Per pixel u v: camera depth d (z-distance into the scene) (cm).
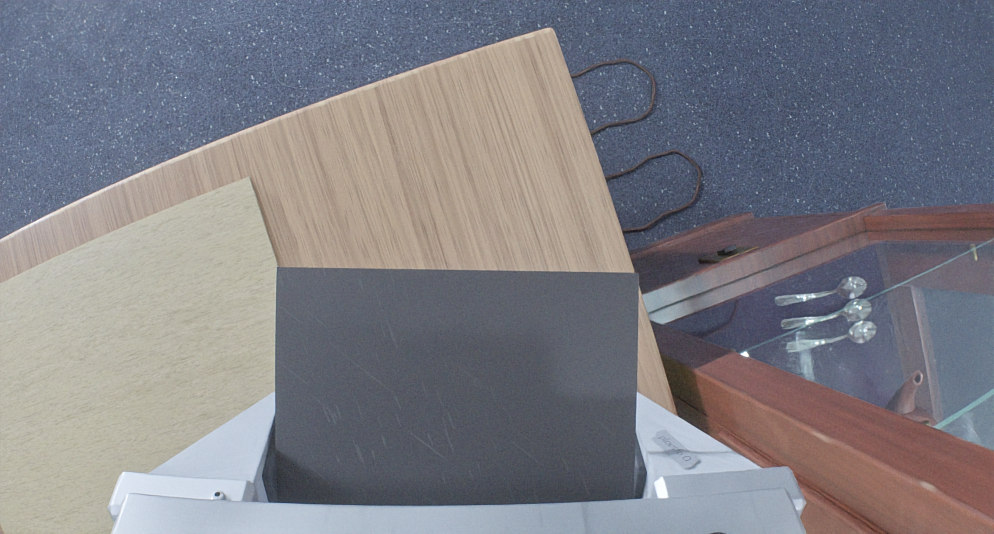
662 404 49.3
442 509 11.4
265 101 133.7
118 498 12.5
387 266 47.5
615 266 48.6
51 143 130.5
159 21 131.2
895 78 142.7
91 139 131.3
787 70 140.8
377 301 15.0
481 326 14.9
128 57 131.1
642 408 16.3
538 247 48.2
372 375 14.9
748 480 13.7
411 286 15.0
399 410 14.9
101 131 131.4
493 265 48.0
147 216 46.2
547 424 14.8
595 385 14.9
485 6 135.9
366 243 47.4
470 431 14.8
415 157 47.3
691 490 13.5
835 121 142.0
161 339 46.3
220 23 132.3
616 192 139.3
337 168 47.0
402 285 15.0
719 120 140.1
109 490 46.4
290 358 14.9
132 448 46.4
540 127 47.8
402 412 14.9
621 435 14.8
